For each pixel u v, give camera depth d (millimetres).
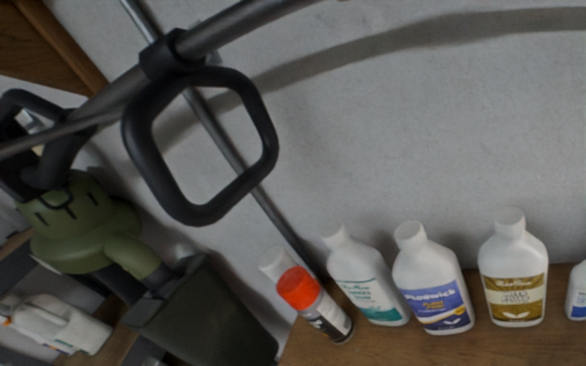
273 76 295
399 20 264
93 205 321
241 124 341
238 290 718
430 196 473
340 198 470
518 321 496
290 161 403
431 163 424
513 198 477
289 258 476
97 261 341
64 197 271
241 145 368
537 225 524
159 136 327
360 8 248
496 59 306
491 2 253
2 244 401
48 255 274
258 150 380
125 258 365
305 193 457
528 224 523
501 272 393
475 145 401
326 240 371
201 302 515
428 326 493
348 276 419
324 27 259
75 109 169
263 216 494
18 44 140
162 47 136
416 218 511
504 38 285
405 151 406
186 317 474
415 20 266
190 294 487
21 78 152
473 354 492
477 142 397
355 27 264
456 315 471
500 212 358
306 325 564
